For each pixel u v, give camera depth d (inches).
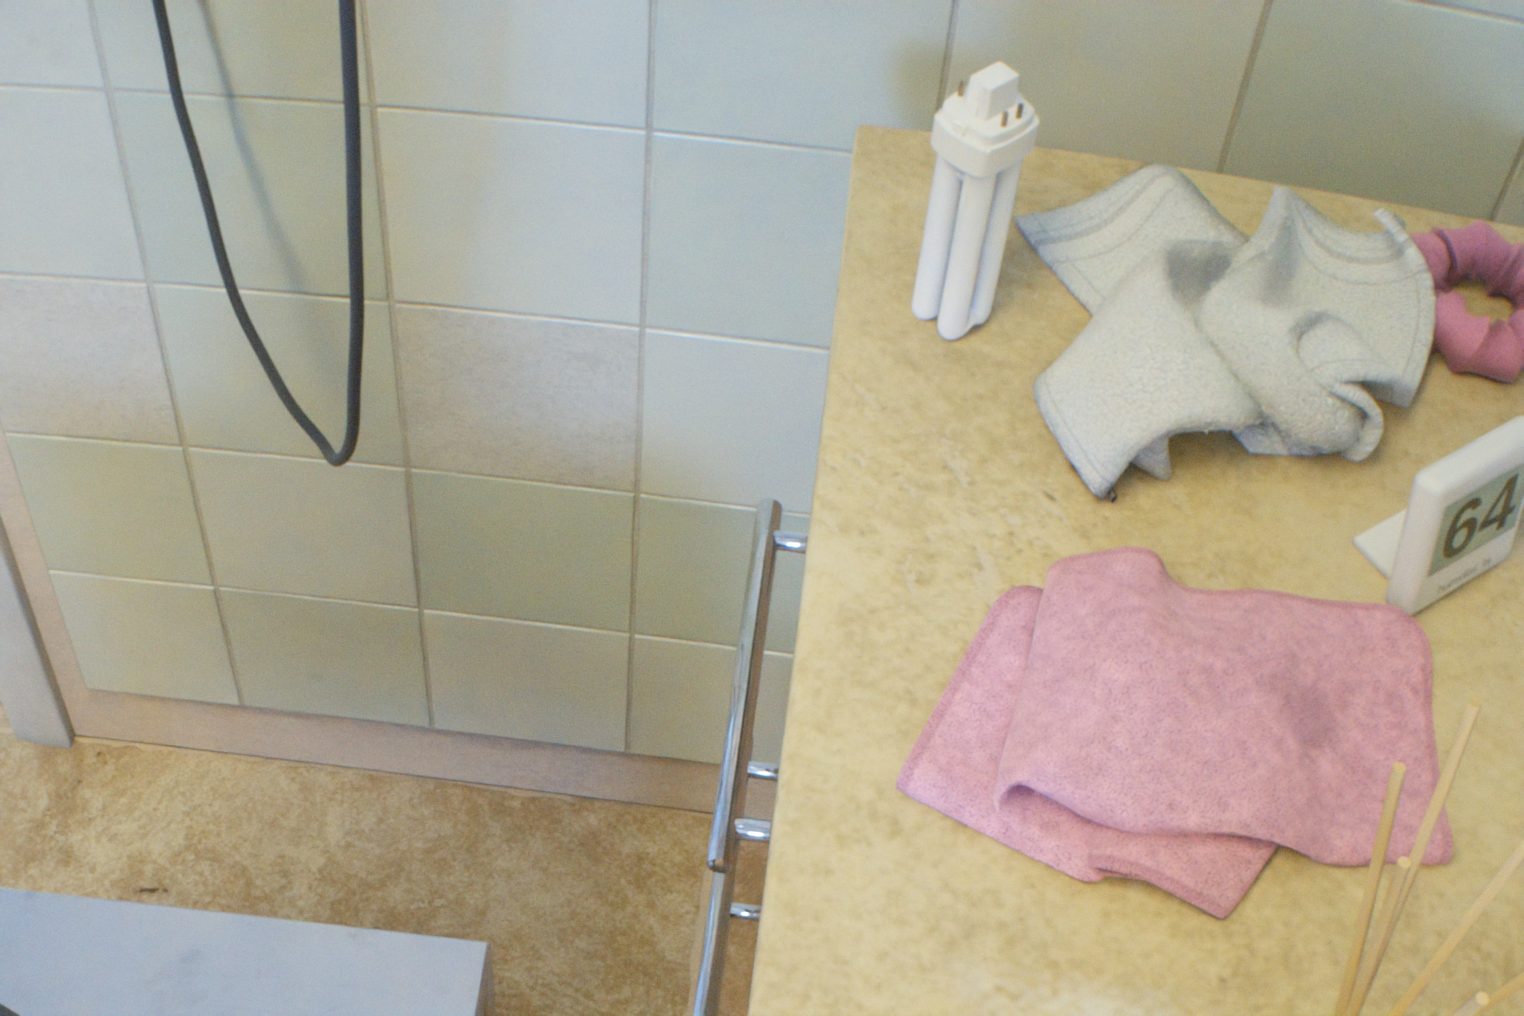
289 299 49.01
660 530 54.53
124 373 52.09
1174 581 30.77
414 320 49.06
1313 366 30.84
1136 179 34.61
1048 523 32.11
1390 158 39.82
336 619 60.18
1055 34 38.90
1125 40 38.69
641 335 48.45
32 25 42.44
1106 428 31.41
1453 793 29.81
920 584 31.56
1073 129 40.90
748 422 50.38
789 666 58.76
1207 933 28.78
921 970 28.57
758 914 50.18
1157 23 38.18
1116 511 32.22
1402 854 28.99
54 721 67.05
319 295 48.83
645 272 46.64
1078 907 28.99
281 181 45.66
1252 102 39.36
